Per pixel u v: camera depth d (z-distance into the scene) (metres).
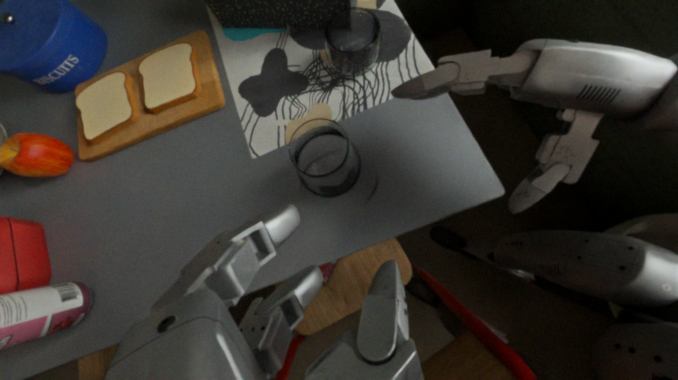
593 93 0.151
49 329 0.309
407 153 0.331
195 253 0.351
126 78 0.409
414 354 0.076
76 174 0.419
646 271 0.290
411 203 0.316
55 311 0.311
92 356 0.639
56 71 0.421
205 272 0.111
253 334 0.138
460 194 0.308
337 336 0.961
